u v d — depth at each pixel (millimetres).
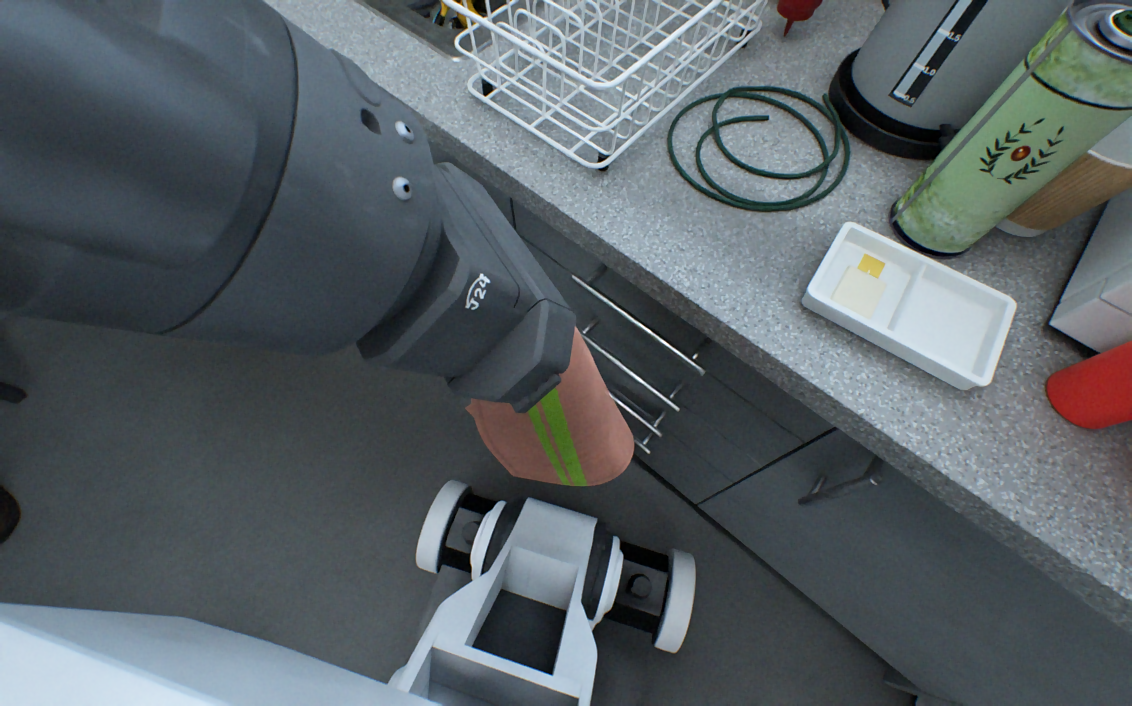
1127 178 422
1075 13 348
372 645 1118
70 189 62
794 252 506
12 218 63
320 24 660
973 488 405
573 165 555
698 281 489
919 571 638
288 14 669
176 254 76
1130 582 376
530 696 434
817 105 596
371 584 1171
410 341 160
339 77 120
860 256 500
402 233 132
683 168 555
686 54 610
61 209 63
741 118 584
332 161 112
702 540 1222
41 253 86
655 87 502
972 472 410
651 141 573
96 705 87
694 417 776
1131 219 453
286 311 121
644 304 631
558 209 529
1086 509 399
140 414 1346
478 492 1266
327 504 1249
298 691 124
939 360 427
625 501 1261
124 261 92
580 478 490
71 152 60
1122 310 409
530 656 494
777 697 1084
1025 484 407
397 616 1143
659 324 641
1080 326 438
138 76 64
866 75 552
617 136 545
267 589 1164
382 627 1133
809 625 1145
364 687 164
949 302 478
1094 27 342
